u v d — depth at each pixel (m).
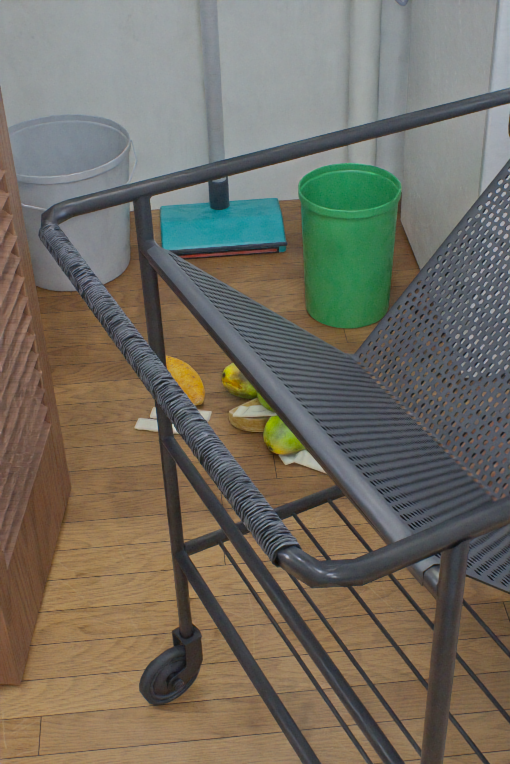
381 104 2.333
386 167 2.422
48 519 1.568
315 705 1.400
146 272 1.047
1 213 1.361
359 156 2.286
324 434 0.802
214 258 2.260
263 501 0.668
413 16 2.047
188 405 0.741
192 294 0.953
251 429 1.811
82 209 0.978
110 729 1.381
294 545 0.641
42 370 1.527
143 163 2.363
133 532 1.651
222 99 2.293
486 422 1.067
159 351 1.103
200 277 1.017
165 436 1.169
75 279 0.878
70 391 1.926
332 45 2.246
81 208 0.977
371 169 2.020
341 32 2.232
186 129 2.326
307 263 2.015
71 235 2.088
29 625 1.467
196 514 1.677
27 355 1.447
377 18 2.121
